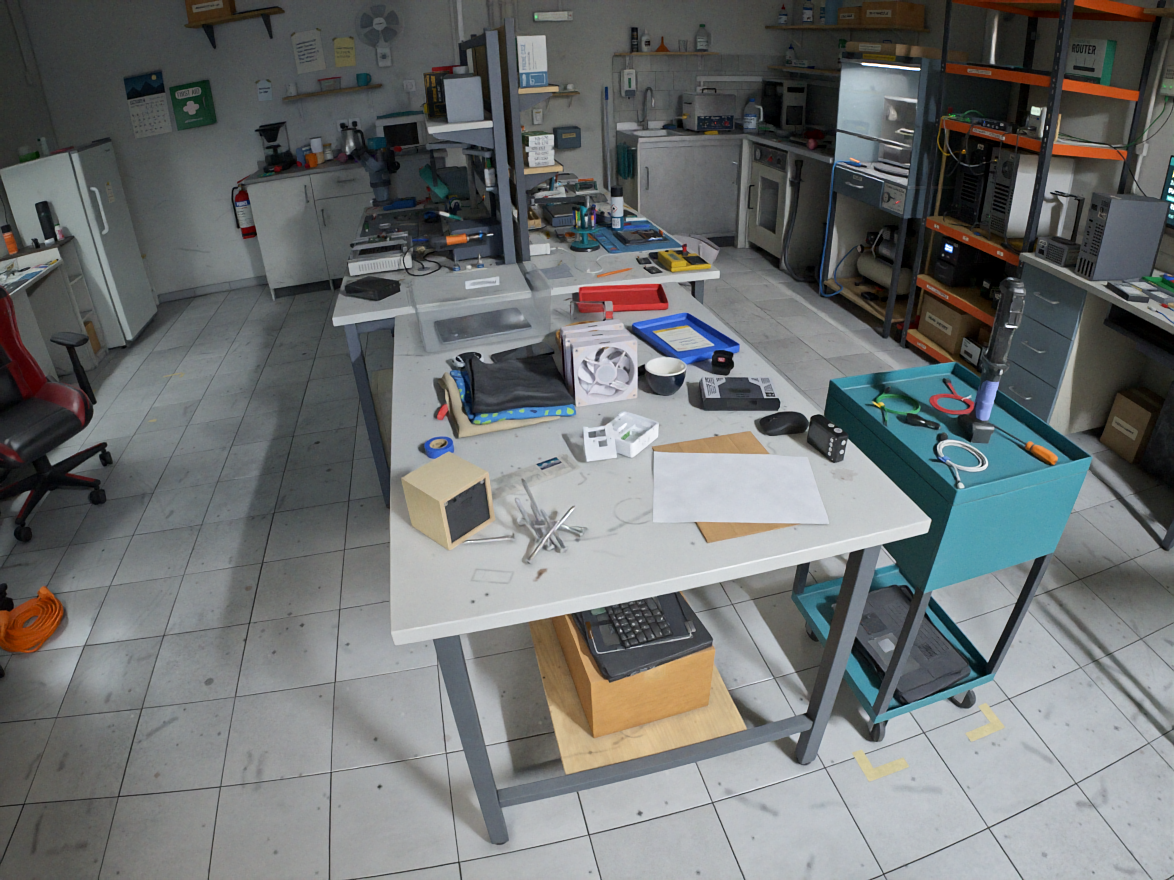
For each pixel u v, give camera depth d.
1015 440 1.321
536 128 4.976
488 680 1.824
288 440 2.974
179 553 2.309
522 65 2.166
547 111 4.926
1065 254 2.365
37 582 2.161
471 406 1.457
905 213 3.309
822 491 1.177
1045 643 1.794
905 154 3.594
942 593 2.011
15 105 3.532
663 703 1.458
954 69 2.728
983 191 2.955
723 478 1.216
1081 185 2.793
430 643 1.944
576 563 1.046
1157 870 1.178
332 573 2.212
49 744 1.578
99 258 3.770
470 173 3.087
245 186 4.659
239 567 2.242
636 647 1.391
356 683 1.818
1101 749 1.466
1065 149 2.363
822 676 1.382
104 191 3.764
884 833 1.375
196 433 3.070
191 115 4.189
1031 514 1.237
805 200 4.535
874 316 3.986
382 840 1.420
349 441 2.944
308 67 4.342
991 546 1.253
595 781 1.359
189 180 4.518
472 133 2.194
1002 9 2.693
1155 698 1.566
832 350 3.573
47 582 2.163
